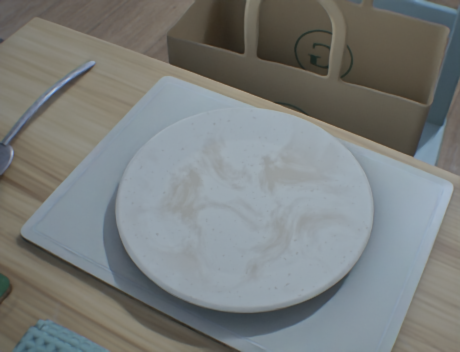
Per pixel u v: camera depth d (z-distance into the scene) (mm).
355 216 439
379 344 387
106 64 583
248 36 620
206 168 476
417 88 772
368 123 644
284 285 402
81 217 453
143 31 1866
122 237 422
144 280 418
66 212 456
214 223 441
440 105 937
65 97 551
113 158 493
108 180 477
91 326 400
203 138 494
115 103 546
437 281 426
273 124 502
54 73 574
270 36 805
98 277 419
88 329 398
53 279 423
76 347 385
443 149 1546
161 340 395
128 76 571
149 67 580
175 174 471
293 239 432
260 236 434
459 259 438
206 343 394
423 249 437
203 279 406
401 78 770
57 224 448
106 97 551
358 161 494
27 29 624
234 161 481
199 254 423
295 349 385
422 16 857
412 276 422
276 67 637
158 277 401
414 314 408
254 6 588
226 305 388
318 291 396
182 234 434
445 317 406
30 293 415
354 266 427
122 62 585
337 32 572
